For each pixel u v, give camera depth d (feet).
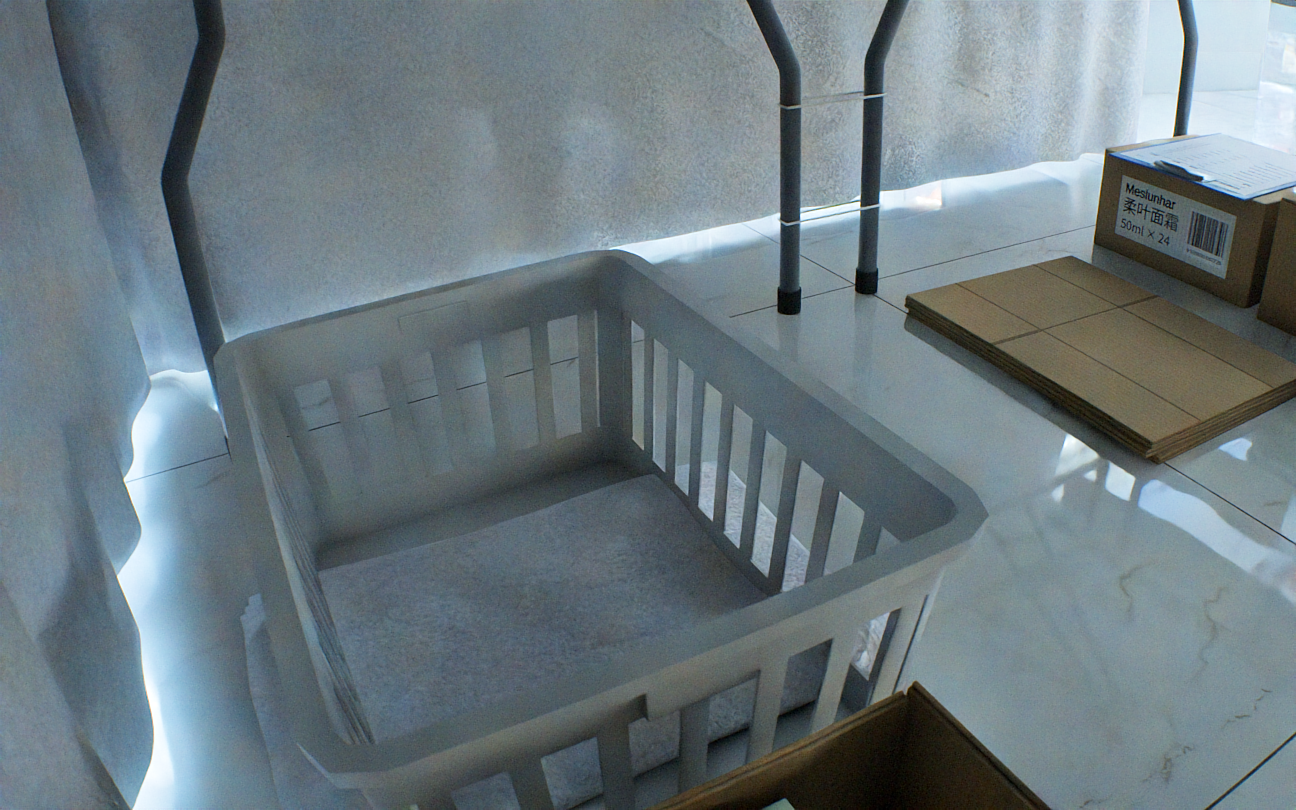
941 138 5.116
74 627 1.694
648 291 2.664
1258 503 2.677
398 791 1.328
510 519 2.745
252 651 2.246
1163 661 2.165
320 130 3.656
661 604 2.390
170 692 2.221
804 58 4.523
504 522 2.665
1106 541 2.586
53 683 1.299
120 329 3.224
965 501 1.694
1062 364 3.337
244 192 3.518
